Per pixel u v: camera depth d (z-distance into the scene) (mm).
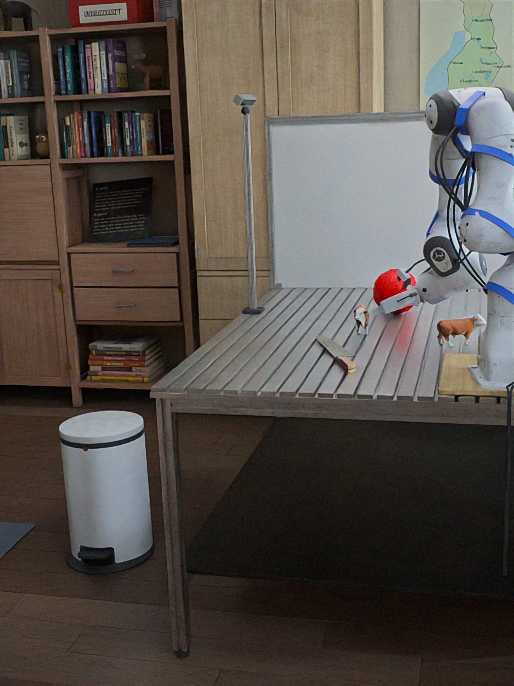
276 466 2916
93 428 2718
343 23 3631
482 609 2455
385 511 2549
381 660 2241
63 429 2739
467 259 2146
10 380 4461
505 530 1951
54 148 4114
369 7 3588
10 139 4187
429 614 2441
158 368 4466
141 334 4534
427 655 2254
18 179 4194
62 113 4411
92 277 4225
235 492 2722
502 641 2302
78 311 4284
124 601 2570
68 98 4044
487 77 3917
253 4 3695
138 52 4252
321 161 3183
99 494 2706
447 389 1958
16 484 3461
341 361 2216
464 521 2466
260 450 3065
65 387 4751
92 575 2728
